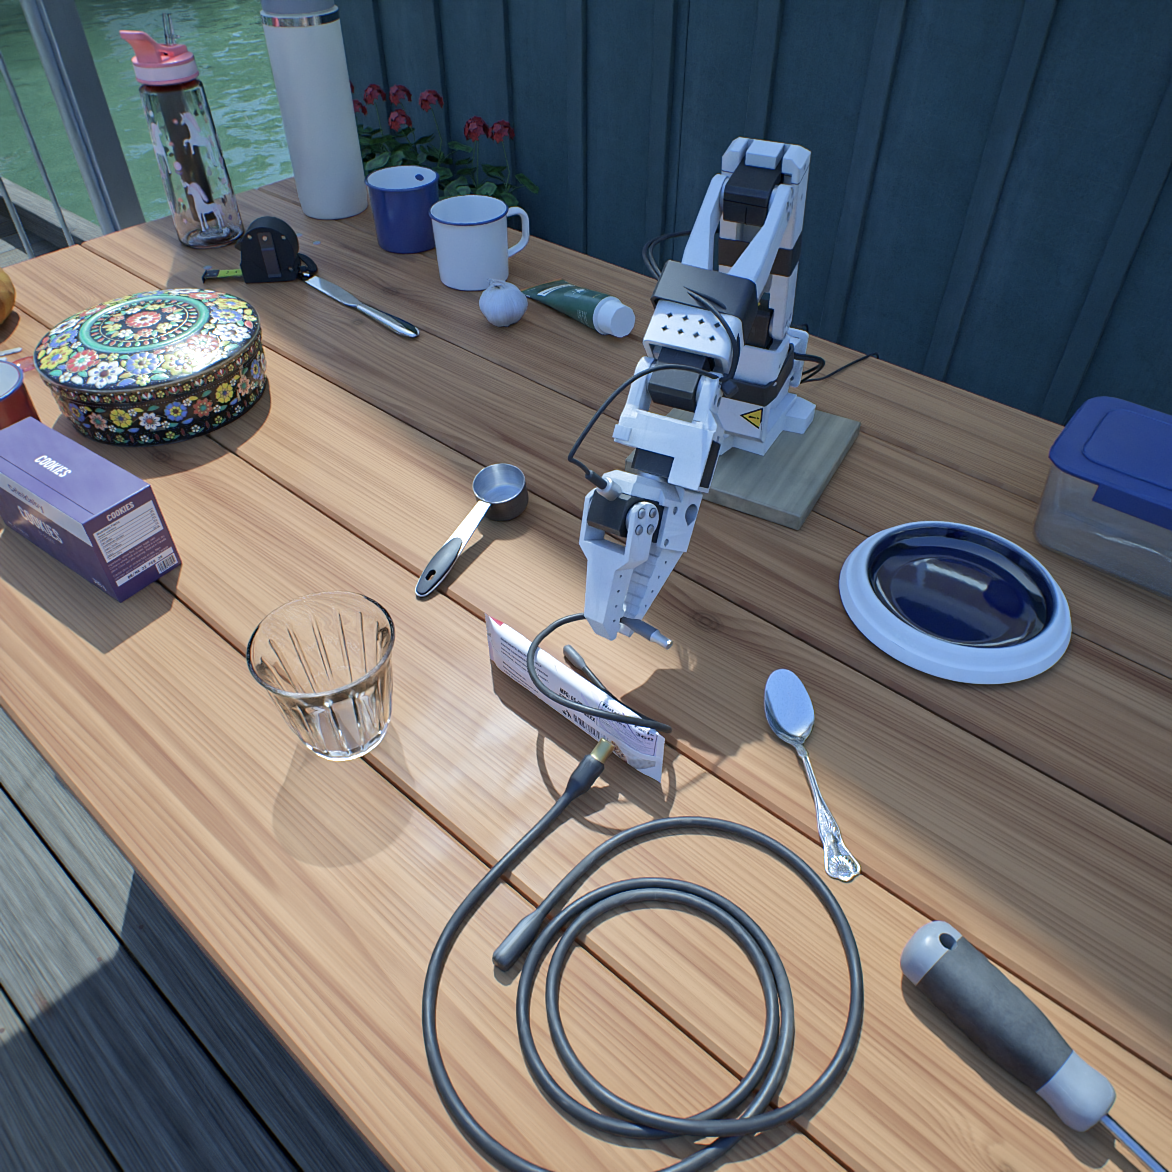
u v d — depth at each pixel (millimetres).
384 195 1056
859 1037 426
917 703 583
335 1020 432
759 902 477
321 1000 439
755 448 755
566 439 802
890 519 718
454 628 628
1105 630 626
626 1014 434
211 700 580
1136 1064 415
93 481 631
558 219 2343
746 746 553
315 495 742
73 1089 1099
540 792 528
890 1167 385
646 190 2109
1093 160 1473
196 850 500
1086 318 1592
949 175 1639
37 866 1325
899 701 579
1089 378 1661
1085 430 667
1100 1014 433
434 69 2330
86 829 1371
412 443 798
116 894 1292
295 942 461
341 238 1144
